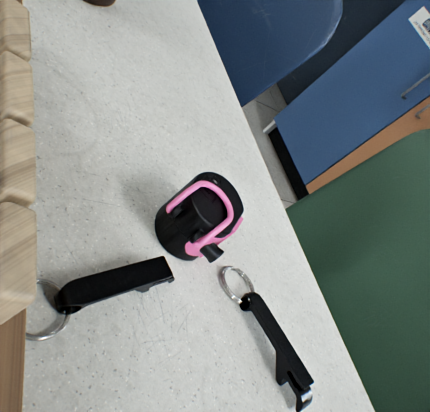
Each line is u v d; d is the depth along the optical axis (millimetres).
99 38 343
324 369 303
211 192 265
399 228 766
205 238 249
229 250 306
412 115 1845
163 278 232
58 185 240
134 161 291
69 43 315
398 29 1946
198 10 506
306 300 334
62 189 240
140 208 271
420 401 714
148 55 378
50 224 223
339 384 305
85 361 197
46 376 184
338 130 2052
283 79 2838
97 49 334
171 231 258
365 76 2008
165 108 351
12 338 145
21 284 119
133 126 311
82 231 233
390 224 774
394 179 781
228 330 264
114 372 203
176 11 464
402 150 782
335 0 694
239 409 238
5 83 155
